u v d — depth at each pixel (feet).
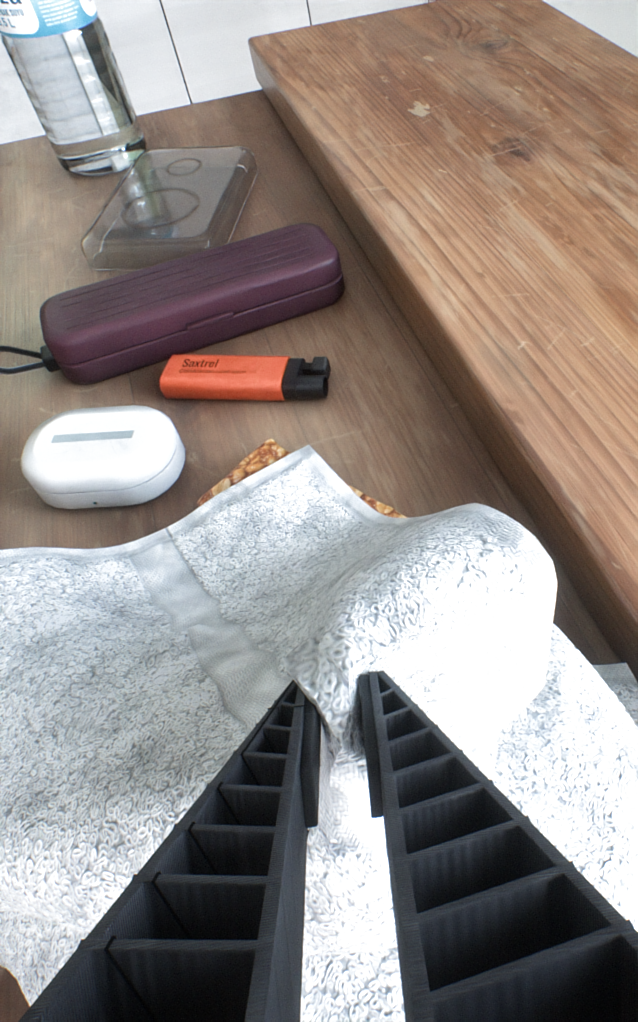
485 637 0.487
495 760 0.594
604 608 0.774
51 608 0.729
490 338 0.999
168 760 0.520
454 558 0.473
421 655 0.474
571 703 0.630
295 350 1.186
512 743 0.606
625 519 0.782
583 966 0.208
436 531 0.518
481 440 1.029
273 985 0.211
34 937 0.589
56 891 0.489
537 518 0.890
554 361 0.960
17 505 0.995
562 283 1.075
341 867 0.423
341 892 0.424
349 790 0.422
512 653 0.514
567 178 1.283
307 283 1.197
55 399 1.137
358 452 1.026
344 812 0.424
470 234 1.179
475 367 0.962
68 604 0.742
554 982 0.205
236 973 0.217
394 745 0.352
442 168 1.333
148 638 0.709
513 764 0.589
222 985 0.218
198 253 1.216
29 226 1.503
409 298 1.137
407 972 0.210
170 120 1.818
